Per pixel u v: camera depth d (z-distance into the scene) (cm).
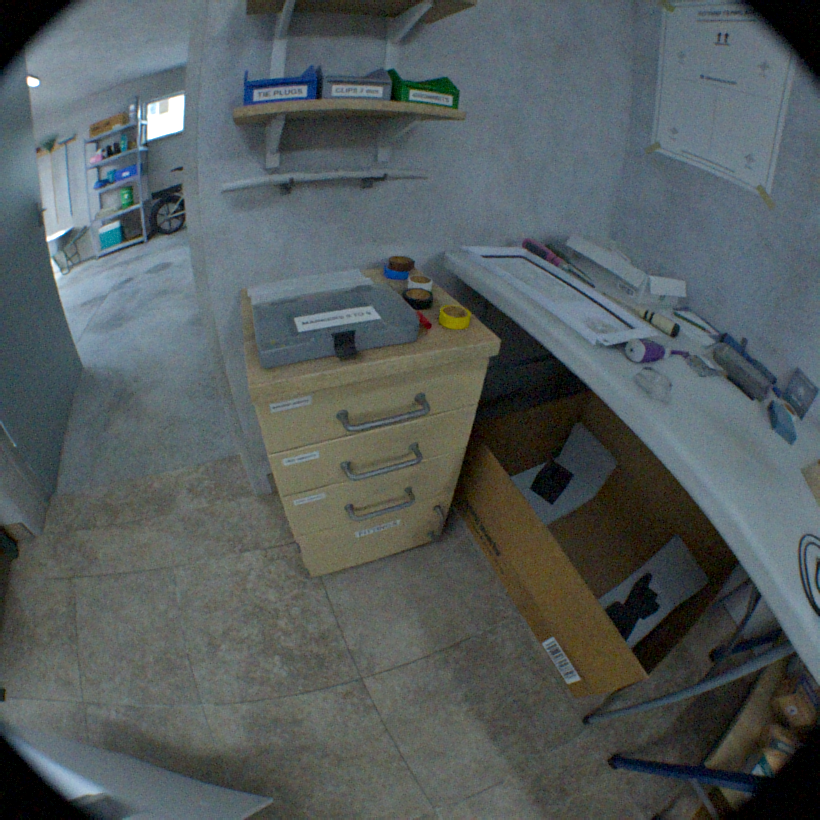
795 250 40.5
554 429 117.6
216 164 50.8
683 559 78.4
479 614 87.6
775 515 26.4
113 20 75.5
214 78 37.9
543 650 78.2
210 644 71.1
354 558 87.9
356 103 40.0
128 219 352.8
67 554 75.5
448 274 89.2
